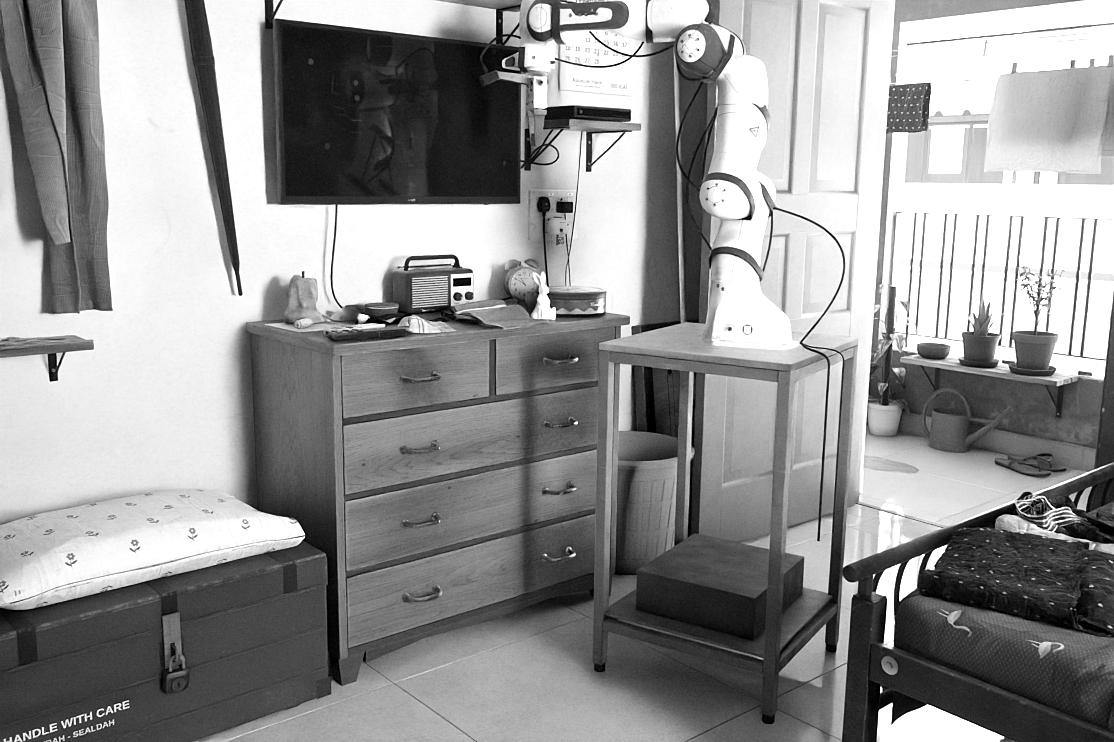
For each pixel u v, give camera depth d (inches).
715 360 85.78
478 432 99.01
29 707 74.50
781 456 83.80
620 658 99.83
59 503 91.59
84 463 92.48
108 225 90.86
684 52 88.26
